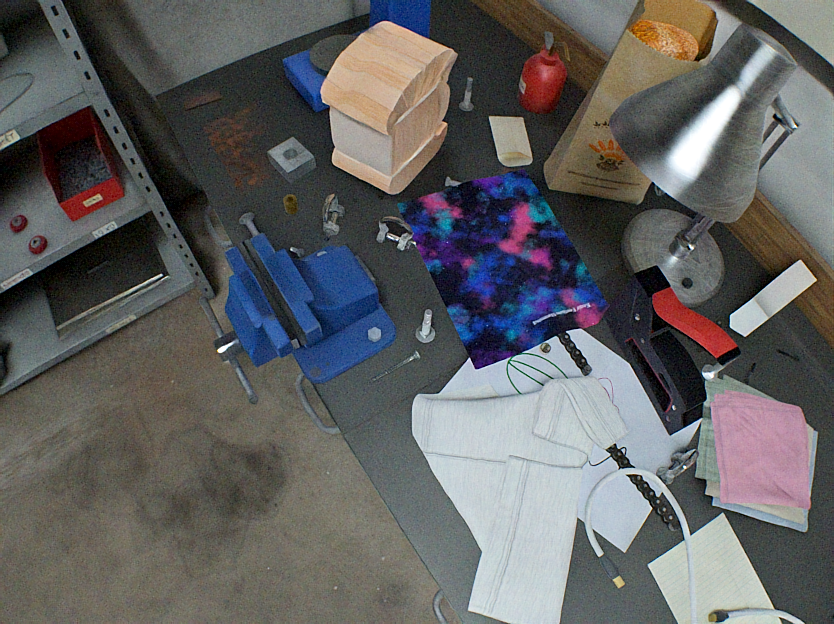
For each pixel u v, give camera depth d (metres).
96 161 1.224
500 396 0.646
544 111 0.871
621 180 0.740
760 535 0.557
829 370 0.659
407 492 0.593
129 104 1.427
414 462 0.610
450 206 0.778
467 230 0.759
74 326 1.481
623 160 0.693
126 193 1.226
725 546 0.553
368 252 0.742
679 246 0.701
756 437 0.599
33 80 0.917
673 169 0.342
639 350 0.648
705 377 0.652
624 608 0.527
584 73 0.885
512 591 0.524
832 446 0.606
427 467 0.607
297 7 1.483
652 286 0.585
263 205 0.780
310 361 0.651
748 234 0.738
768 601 0.517
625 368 0.662
